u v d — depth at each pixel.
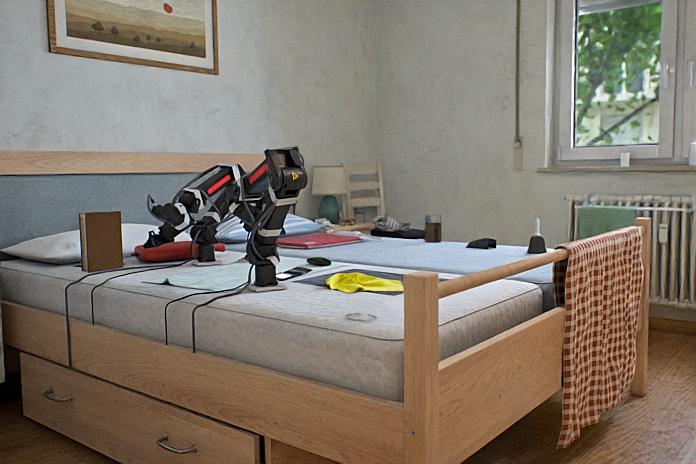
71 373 2.091
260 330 1.559
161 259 2.385
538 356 1.692
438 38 4.253
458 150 4.225
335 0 4.204
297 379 1.457
